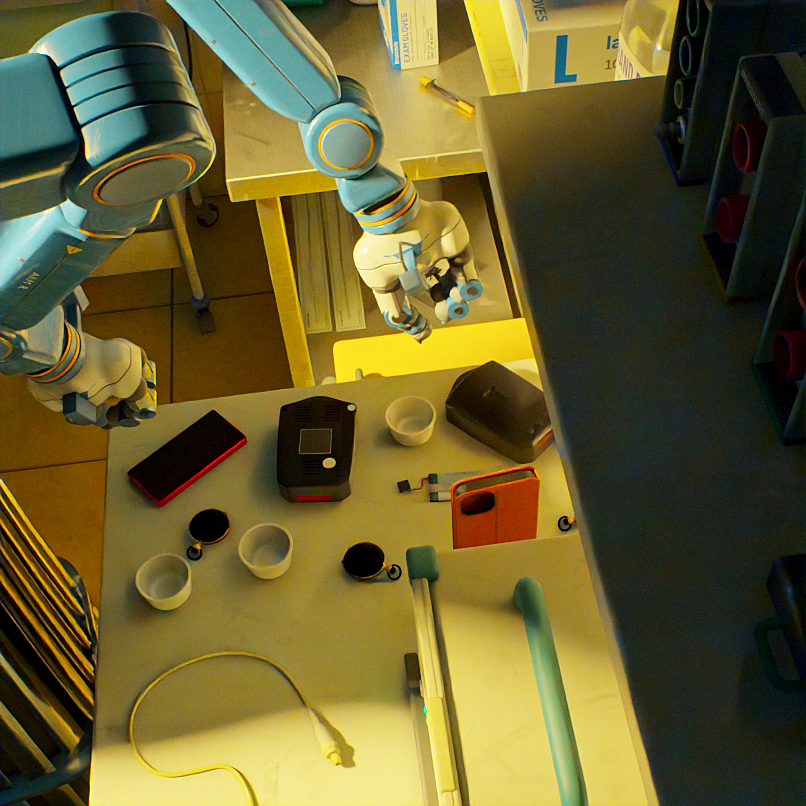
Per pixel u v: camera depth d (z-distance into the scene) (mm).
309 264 2353
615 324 518
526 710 836
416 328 1150
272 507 1217
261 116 1629
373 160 1002
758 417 482
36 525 2307
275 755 1049
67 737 1291
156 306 2672
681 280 533
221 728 1068
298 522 1204
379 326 2238
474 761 814
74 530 2295
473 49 1701
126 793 1035
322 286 2312
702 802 384
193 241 2796
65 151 673
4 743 1234
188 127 692
